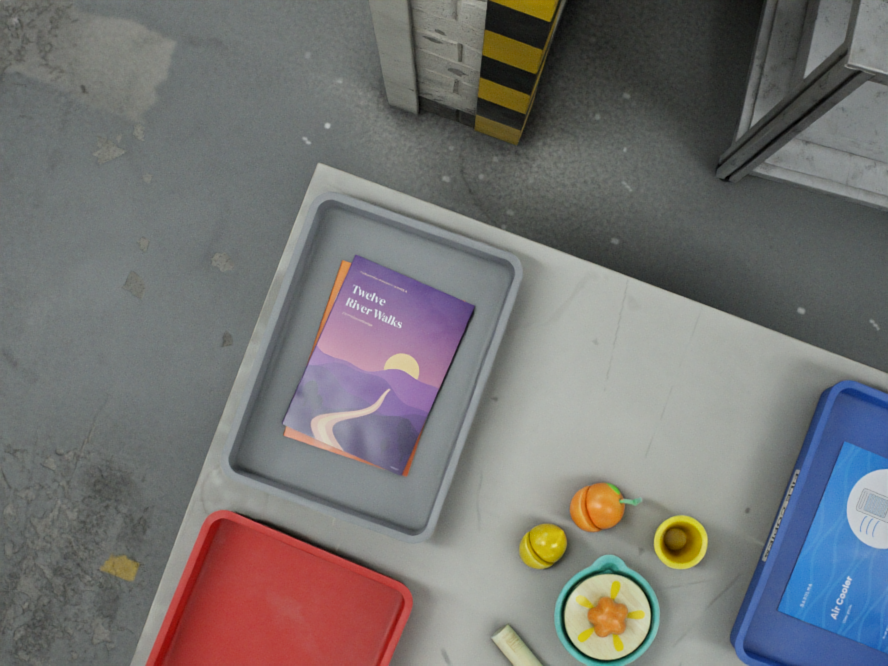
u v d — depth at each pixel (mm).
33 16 2521
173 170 2498
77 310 2479
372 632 1595
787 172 2357
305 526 1608
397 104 2473
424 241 1628
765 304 2479
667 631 1598
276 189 2495
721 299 2480
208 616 1596
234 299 2480
